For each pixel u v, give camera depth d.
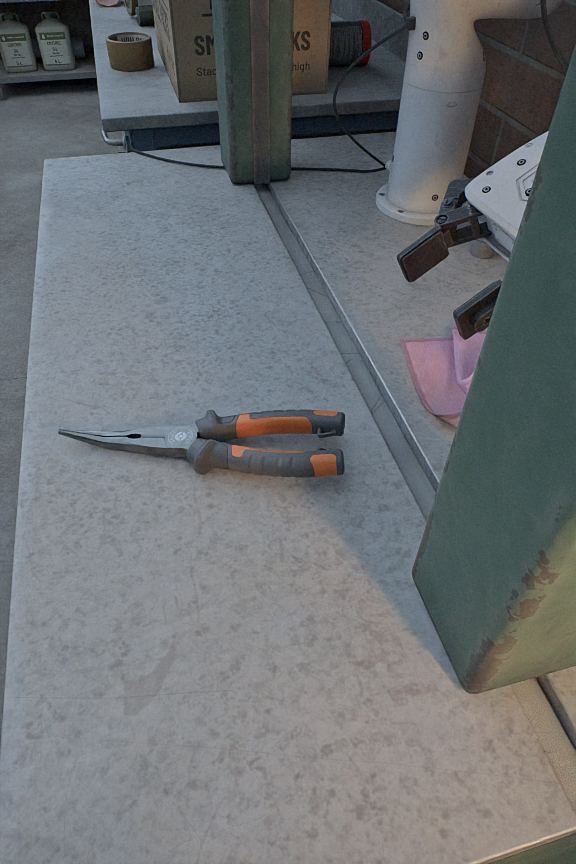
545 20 0.418
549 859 0.454
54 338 0.591
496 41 0.921
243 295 0.650
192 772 0.321
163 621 0.382
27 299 2.053
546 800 0.314
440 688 0.355
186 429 0.483
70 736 0.332
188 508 0.446
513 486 0.258
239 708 0.345
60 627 0.378
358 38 1.102
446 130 0.702
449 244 0.473
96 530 0.431
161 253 0.712
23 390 1.723
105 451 0.485
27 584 0.399
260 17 0.709
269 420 0.480
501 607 0.286
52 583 0.400
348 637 0.377
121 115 0.937
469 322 0.427
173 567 0.410
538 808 0.311
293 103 0.991
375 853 0.296
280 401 0.531
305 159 0.924
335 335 0.622
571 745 0.345
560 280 0.205
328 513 0.445
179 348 0.583
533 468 0.241
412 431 0.507
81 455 0.482
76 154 2.972
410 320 0.623
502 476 0.265
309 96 1.019
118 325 0.608
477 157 1.027
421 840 0.301
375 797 0.314
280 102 0.785
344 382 0.551
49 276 0.672
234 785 0.317
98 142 3.089
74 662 0.362
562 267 0.203
